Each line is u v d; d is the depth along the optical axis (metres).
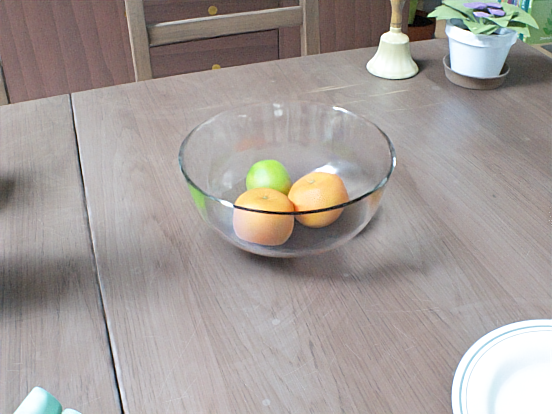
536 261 0.612
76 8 1.991
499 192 0.710
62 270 0.609
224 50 2.253
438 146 0.795
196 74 0.983
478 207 0.687
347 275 0.600
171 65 2.217
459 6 0.927
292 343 0.532
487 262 0.612
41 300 0.575
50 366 0.510
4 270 0.609
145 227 0.665
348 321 0.552
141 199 0.707
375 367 0.509
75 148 0.803
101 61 2.121
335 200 0.617
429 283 0.589
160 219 0.676
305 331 0.543
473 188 0.718
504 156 0.775
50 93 2.120
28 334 0.539
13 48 1.990
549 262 0.610
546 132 0.825
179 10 2.114
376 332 0.540
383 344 0.529
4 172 0.758
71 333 0.541
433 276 0.597
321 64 1.009
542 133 0.823
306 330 0.544
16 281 0.596
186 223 0.670
